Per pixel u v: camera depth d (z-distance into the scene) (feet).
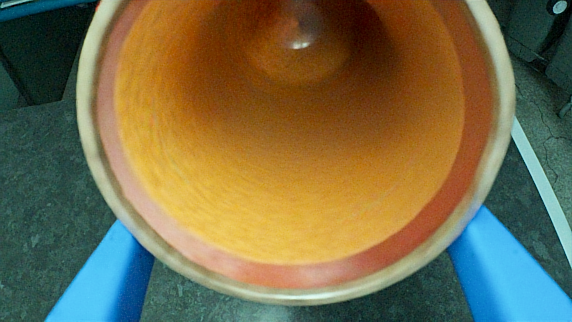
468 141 0.343
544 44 6.381
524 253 0.318
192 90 0.504
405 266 0.369
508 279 0.298
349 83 0.851
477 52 0.297
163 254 0.372
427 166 0.391
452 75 0.339
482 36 0.281
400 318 1.814
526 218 2.069
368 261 0.395
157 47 0.363
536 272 0.300
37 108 2.634
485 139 0.324
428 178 0.386
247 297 0.390
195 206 0.418
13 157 2.399
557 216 2.076
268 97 0.874
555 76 6.222
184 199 0.413
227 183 0.472
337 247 0.417
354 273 0.393
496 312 0.290
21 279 1.938
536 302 0.277
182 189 0.416
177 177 0.417
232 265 0.402
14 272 1.960
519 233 2.022
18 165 2.361
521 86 6.769
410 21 0.353
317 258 0.414
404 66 0.439
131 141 0.368
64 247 2.046
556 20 5.896
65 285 1.926
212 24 0.657
